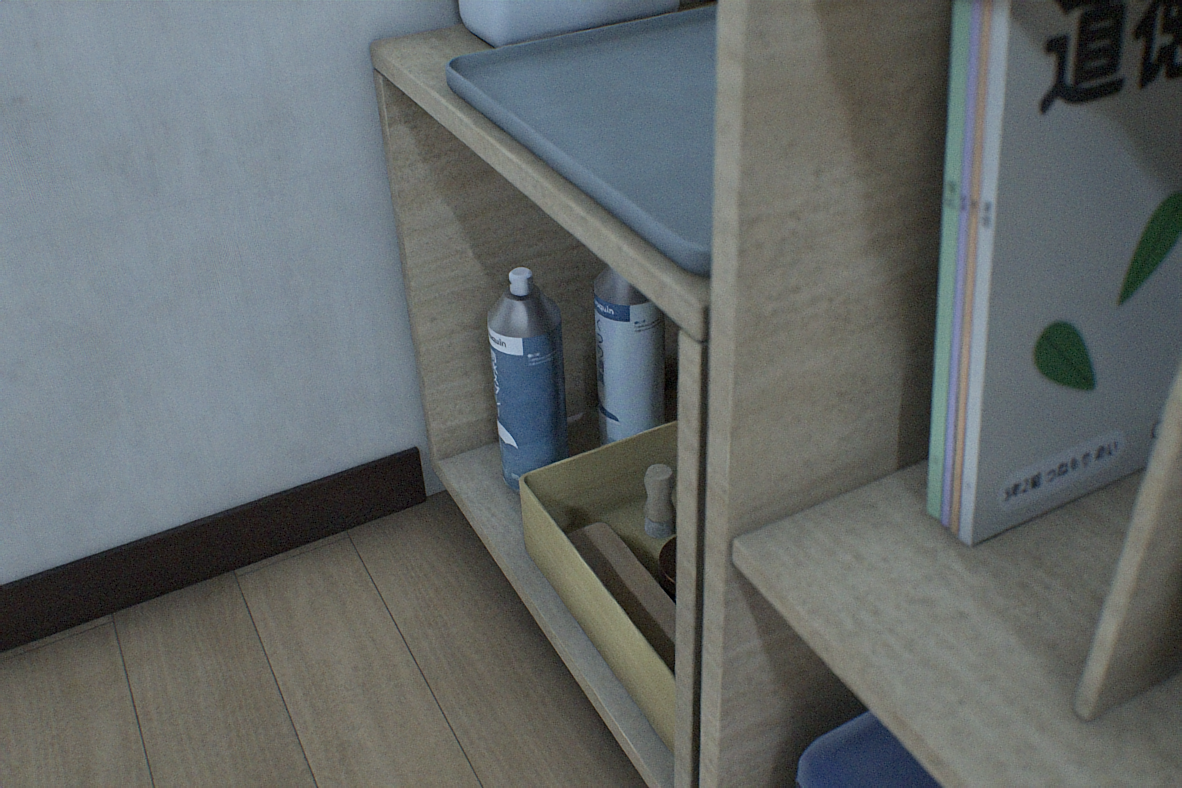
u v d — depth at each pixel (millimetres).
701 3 909
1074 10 443
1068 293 507
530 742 866
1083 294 512
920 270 527
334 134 886
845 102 455
